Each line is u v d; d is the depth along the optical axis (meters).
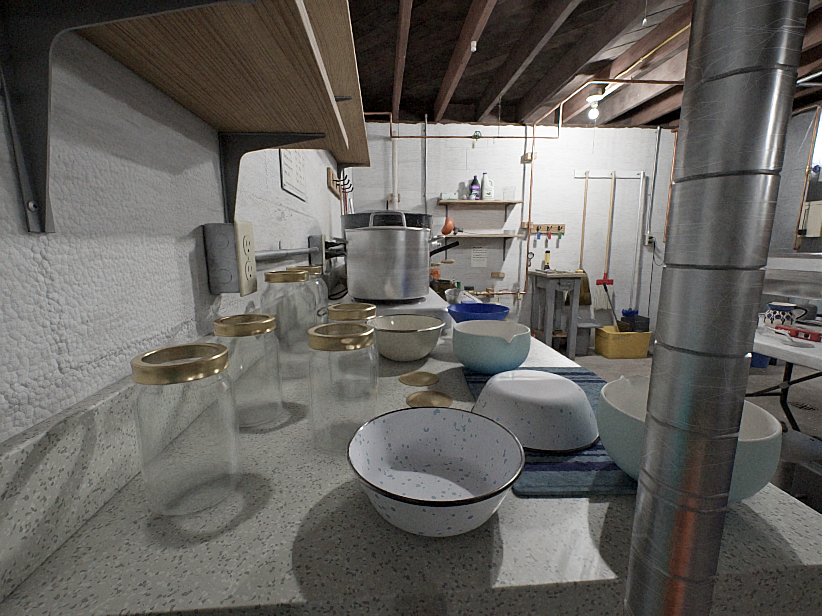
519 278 3.848
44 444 0.263
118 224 0.370
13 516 0.240
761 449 0.268
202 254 0.543
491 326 0.688
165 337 0.448
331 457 0.390
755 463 0.268
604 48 2.223
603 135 3.656
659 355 0.121
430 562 0.261
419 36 2.432
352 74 1.065
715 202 0.103
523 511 0.310
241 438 0.428
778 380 3.042
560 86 2.761
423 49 2.596
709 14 0.100
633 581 0.135
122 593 0.239
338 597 0.235
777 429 0.282
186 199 0.501
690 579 0.121
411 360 0.705
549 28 2.024
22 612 0.227
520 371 0.491
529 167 3.659
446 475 0.356
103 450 0.318
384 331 0.664
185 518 0.304
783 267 1.604
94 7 0.261
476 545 0.275
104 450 0.319
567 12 1.874
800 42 0.094
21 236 0.271
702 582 0.121
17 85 0.266
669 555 0.122
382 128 3.499
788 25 0.092
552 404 0.398
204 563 0.261
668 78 2.759
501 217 3.725
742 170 0.099
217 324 0.437
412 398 0.536
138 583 0.246
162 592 0.239
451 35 2.423
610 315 3.993
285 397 0.543
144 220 0.411
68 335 0.309
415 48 2.582
